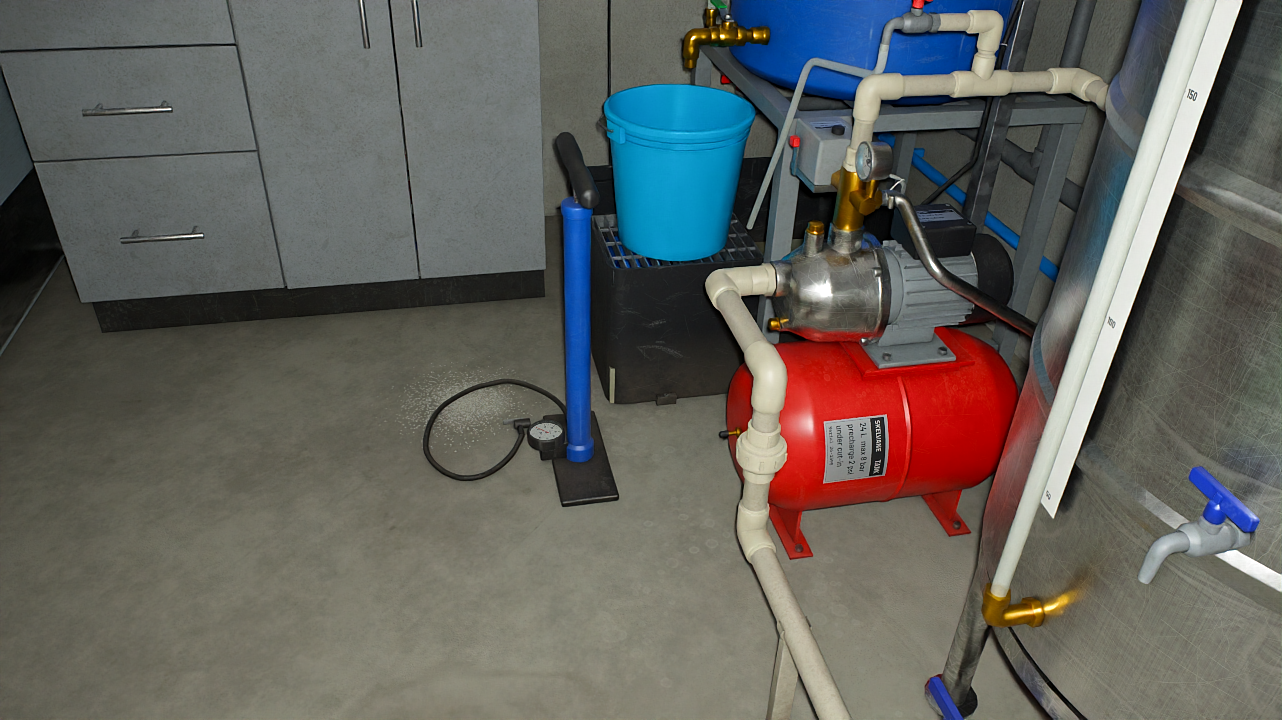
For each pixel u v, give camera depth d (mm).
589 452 1645
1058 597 836
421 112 1811
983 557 1026
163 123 1718
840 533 1536
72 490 1563
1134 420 721
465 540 1496
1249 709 702
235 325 2017
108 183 1754
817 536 1529
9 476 1587
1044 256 1855
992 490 1018
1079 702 834
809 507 1432
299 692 1247
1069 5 1771
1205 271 640
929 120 1565
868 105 1192
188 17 1630
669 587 1426
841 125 1303
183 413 1750
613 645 1330
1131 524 740
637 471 1652
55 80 1638
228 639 1316
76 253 1813
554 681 1275
